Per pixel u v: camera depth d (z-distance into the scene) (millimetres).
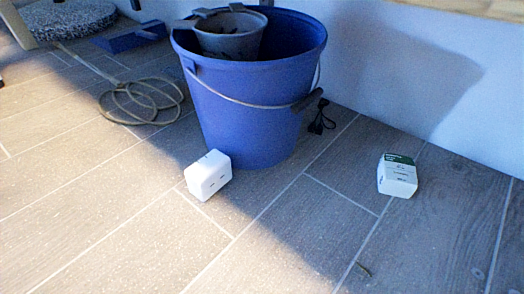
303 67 417
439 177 560
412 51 559
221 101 438
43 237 459
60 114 711
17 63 916
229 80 401
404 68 587
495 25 458
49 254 438
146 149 616
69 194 524
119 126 675
